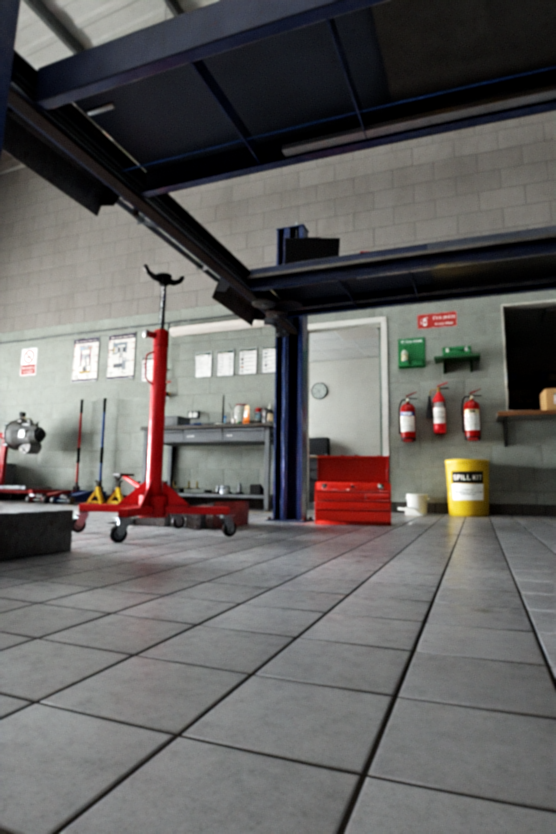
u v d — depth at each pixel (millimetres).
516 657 794
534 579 1478
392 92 1617
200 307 6504
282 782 451
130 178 2098
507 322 7005
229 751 504
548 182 5188
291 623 987
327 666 751
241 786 444
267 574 1529
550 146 5226
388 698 637
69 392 7094
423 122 1663
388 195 5796
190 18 1392
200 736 534
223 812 407
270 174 6397
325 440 8866
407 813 407
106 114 1801
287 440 3876
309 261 2991
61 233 7568
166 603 1136
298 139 1894
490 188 5393
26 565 1603
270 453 5322
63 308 7347
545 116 5283
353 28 1441
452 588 1343
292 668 741
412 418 5222
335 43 1364
